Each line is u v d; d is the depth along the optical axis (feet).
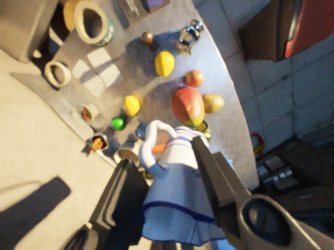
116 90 1.243
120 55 1.057
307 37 1.735
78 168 1.073
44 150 0.848
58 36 1.661
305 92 3.715
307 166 3.652
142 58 1.080
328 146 4.709
